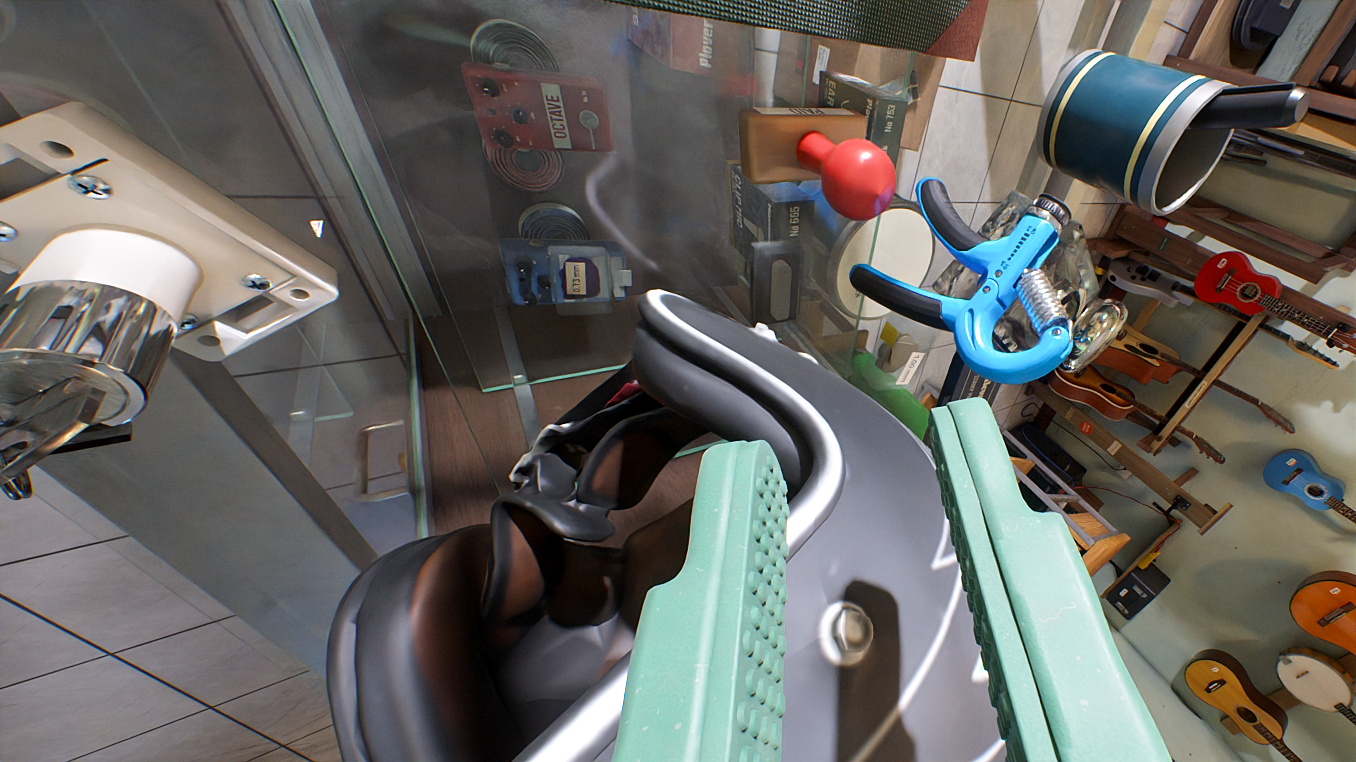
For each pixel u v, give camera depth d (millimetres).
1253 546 2394
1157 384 2573
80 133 112
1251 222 2047
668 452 260
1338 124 1480
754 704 62
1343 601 1991
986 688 140
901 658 120
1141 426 2699
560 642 258
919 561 141
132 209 124
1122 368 2293
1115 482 2913
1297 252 1991
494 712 200
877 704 111
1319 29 1788
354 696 176
